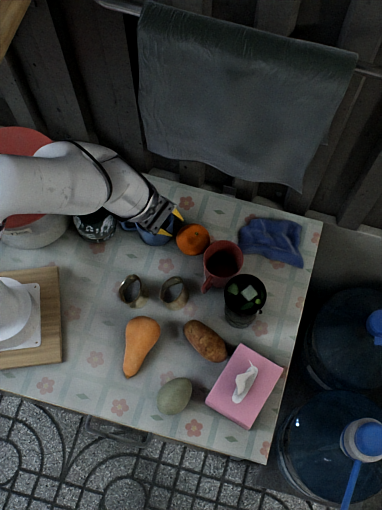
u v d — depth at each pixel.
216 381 1.205
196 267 1.342
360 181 1.256
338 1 0.853
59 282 1.312
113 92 1.181
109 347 1.272
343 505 1.290
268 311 1.318
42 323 1.262
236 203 1.400
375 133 1.116
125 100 1.196
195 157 1.118
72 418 1.980
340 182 1.313
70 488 1.909
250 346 1.290
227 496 1.929
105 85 1.208
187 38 0.809
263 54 0.800
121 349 1.272
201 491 1.929
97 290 1.311
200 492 1.928
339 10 0.868
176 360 1.271
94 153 1.002
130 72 1.104
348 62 0.786
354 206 1.346
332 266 1.706
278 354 1.288
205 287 1.253
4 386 1.232
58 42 1.079
